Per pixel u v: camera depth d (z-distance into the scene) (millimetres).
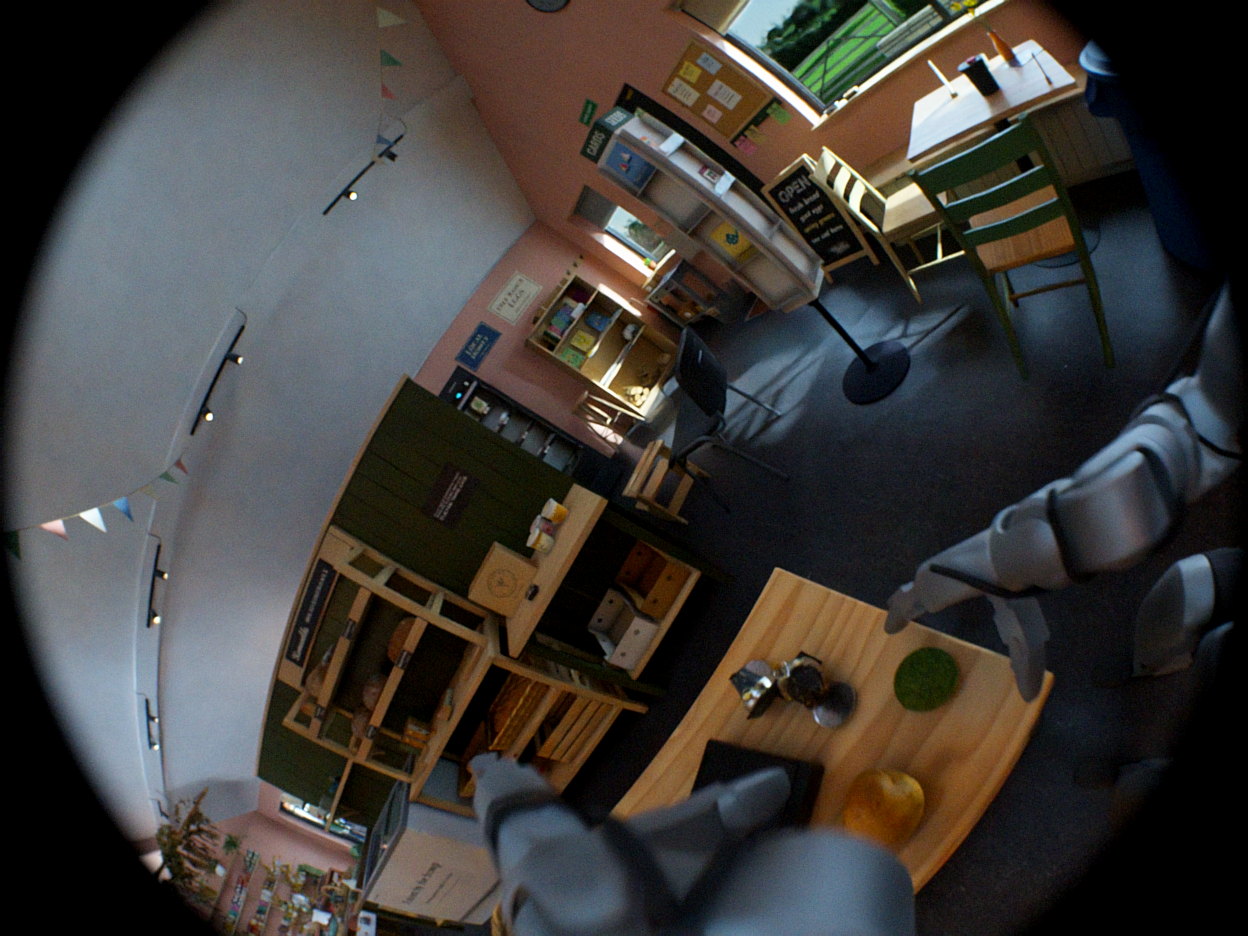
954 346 1219
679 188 1165
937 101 776
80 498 915
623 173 1173
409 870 1089
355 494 1627
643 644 1666
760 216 1257
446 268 3562
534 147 2986
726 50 1438
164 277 1196
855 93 1298
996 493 850
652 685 1647
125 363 1130
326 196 2004
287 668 1430
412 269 3210
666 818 116
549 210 3961
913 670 252
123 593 1327
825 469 1617
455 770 1707
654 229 3523
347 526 1616
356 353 3117
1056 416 723
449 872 1164
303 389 2748
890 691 298
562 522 1750
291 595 3305
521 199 3866
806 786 279
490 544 1869
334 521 1590
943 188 579
